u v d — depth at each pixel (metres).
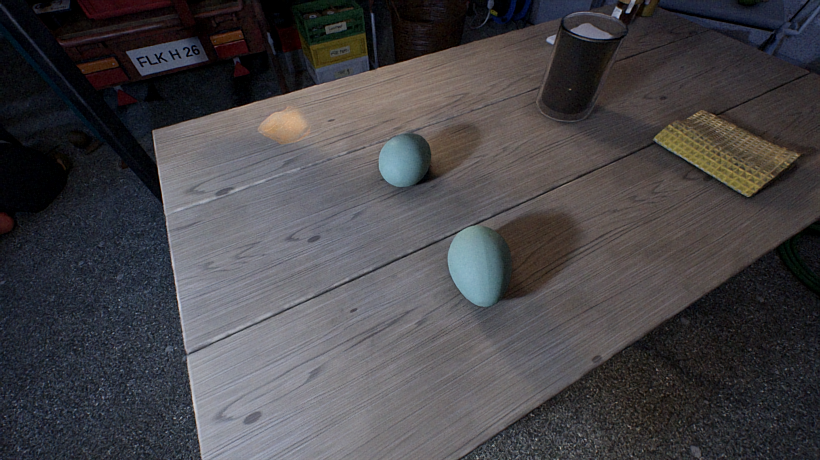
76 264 1.234
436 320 0.323
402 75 0.579
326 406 0.280
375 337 0.314
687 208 0.403
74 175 1.504
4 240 1.299
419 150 0.386
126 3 1.269
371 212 0.402
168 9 1.322
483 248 0.300
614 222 0.391
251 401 0.283
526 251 0.368
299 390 0.287
